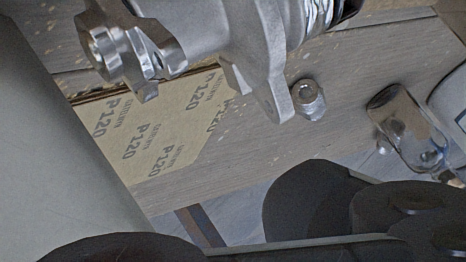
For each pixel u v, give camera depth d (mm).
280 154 720
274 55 329
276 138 683
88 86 455
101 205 310
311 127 709
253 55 336
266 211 138
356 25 590
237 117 603
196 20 328
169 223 3335
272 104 352
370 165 4348
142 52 318
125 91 472
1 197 301
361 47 629
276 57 331
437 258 83
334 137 766
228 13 330
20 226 296
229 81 371
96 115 473
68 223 301
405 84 759
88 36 330
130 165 552
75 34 408
